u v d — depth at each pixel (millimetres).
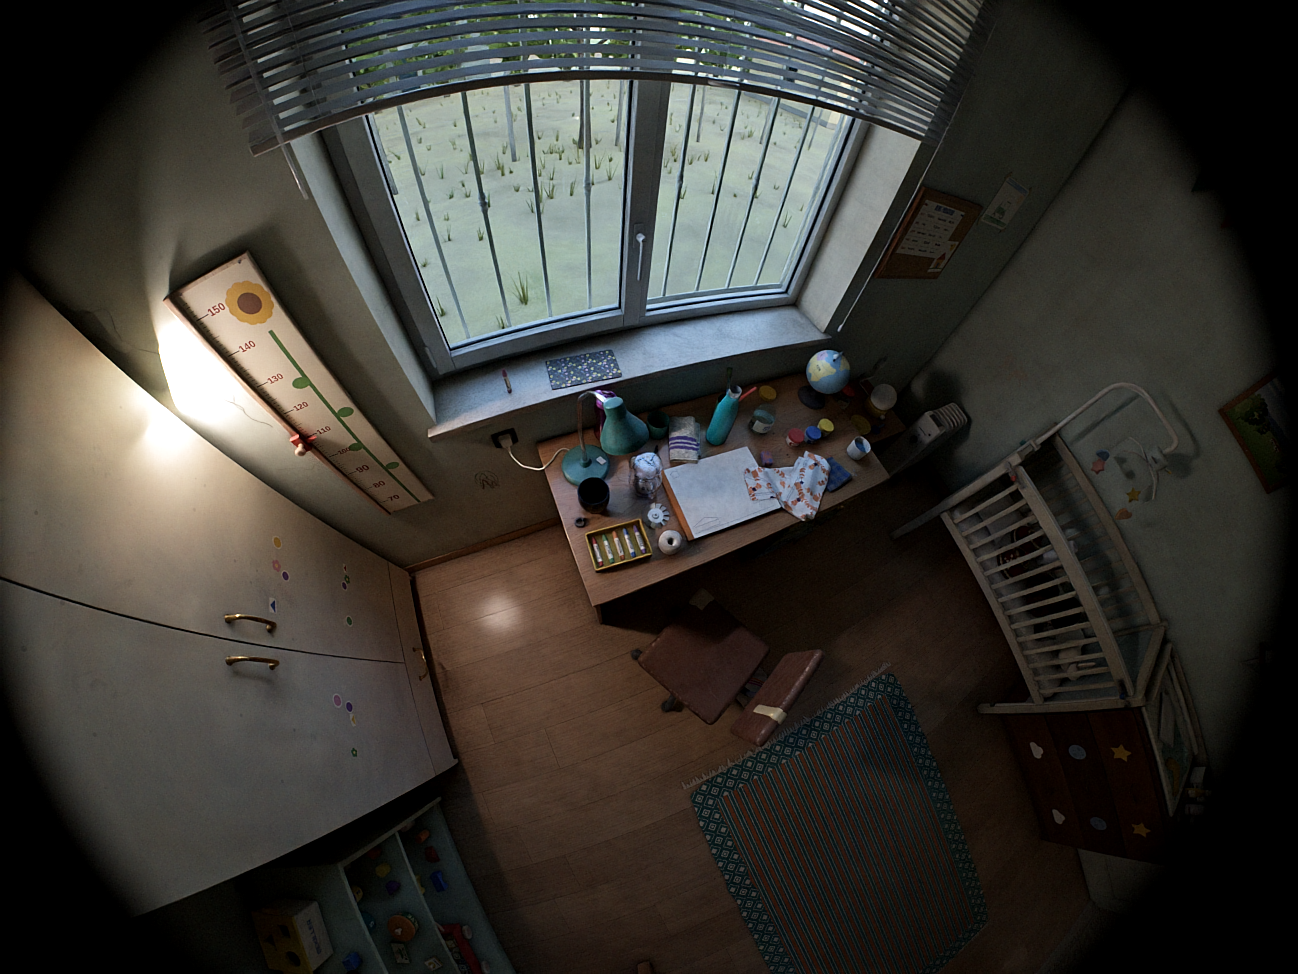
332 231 448
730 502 1141
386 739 905
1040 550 1079
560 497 1130
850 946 904
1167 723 582
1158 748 556
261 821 371
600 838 1206
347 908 501
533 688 1495
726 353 1161
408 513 1257
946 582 1821
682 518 1104
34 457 170
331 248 464
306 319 541
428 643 1538
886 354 1617
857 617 1715
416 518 1308
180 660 372
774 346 1202
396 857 802
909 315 1362
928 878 1038
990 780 1263
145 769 222
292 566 803
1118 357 863
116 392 330
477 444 1105
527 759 1348
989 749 1349
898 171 709
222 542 569
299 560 843
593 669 1554
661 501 1145
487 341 1005
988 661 1592
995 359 1480
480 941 864
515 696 1471
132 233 229
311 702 676
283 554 779
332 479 934
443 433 958
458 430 975
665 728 1450
